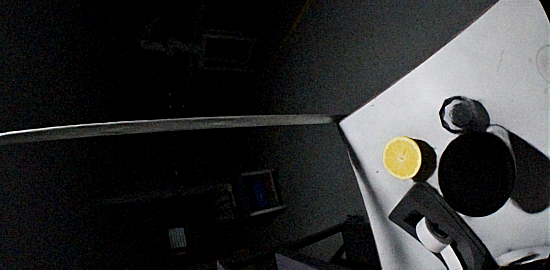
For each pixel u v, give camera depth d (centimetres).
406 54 91.3
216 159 319.9
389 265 31.3
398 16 90.6
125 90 495.3
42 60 109.1
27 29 75.3
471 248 16.5
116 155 379.5
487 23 15.1
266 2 220.1
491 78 16.5
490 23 14.7
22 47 75.0
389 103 31.3
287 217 214.8
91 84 244.2
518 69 12.7
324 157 157.6
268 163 246.5
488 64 16.5
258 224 291.7
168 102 668.5
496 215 16.0
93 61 244.7
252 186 222.2
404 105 28.9
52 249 101.2
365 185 36.9
